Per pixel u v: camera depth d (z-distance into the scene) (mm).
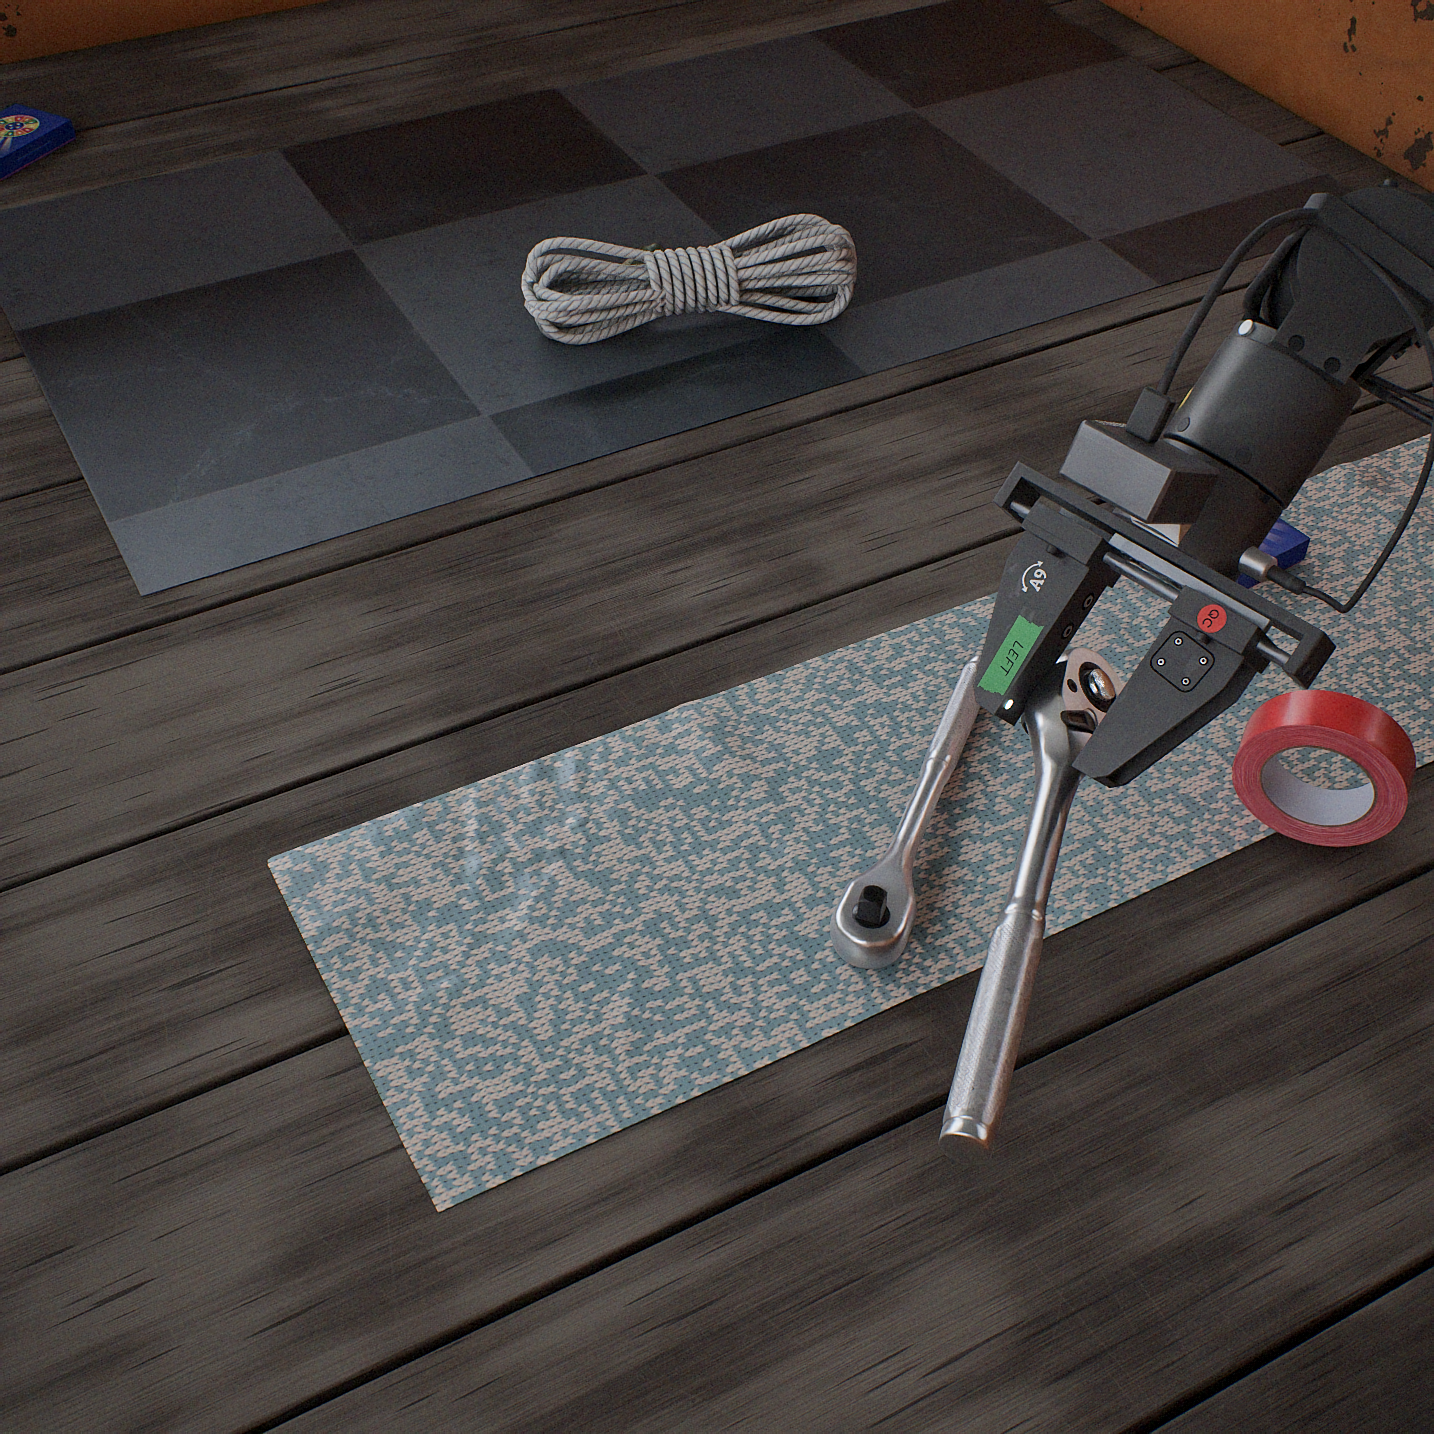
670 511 1250
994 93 1737
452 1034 923
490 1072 906
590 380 1367
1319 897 996
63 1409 779
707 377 1371
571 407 1340
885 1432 774
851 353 1397
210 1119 886
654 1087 901
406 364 1381
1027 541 741
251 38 1821
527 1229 843
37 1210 849
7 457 1291
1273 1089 903
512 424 1323
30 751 1073
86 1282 822
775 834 1024
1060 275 1486
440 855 1013
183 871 1004
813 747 1078
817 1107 894
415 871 1004
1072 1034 930
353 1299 817
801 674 1126
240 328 1417
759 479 1278
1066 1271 829
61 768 1063
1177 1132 885
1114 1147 878
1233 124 1692
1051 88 1746
